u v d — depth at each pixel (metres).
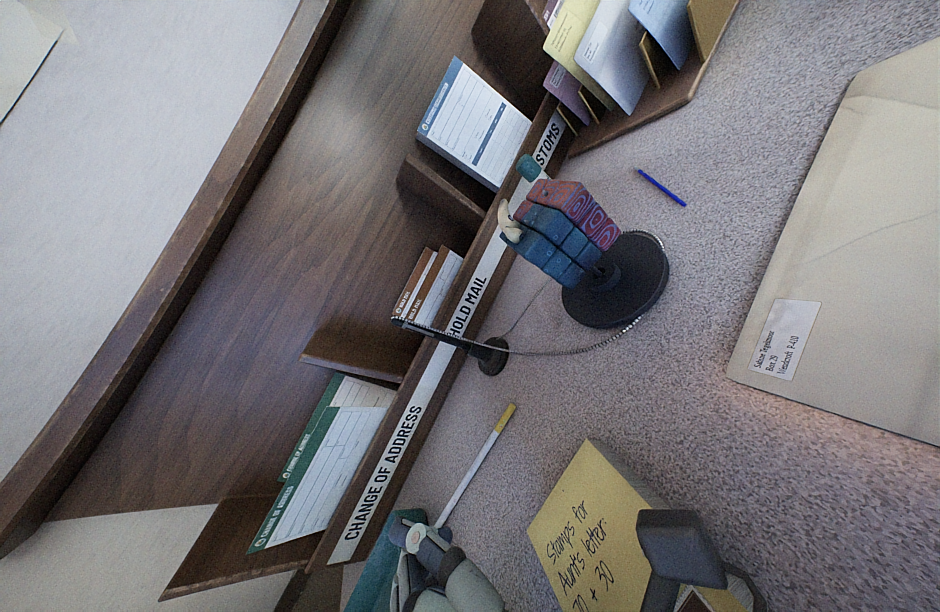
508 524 0.222
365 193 0.384
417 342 0.477
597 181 0.325
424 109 0.402
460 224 0.459
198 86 0.295
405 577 0.144
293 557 0.346
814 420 0.120
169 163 0.295
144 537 0.354
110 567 0.346
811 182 0.156
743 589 0.112
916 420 0.102
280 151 0.329
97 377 0.272
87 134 0.269
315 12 0.295
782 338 0.136
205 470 0.359
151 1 0.273
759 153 0.188
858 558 0.102
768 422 0.130
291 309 0.368
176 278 0.282
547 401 0.243
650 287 0.196
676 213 0.218
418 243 0.440
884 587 0.097
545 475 0.213
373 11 0.348
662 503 0.145
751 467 0.129
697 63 0.264
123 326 0.272
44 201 0.266
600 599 0.135
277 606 0.455
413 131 0.400
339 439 0.326
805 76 0.187
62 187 0.268
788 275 0.145
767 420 0.131
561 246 0.167
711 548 0.094
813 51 0.191
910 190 0.127
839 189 0.145
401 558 0.161
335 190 0.365
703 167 0.217
